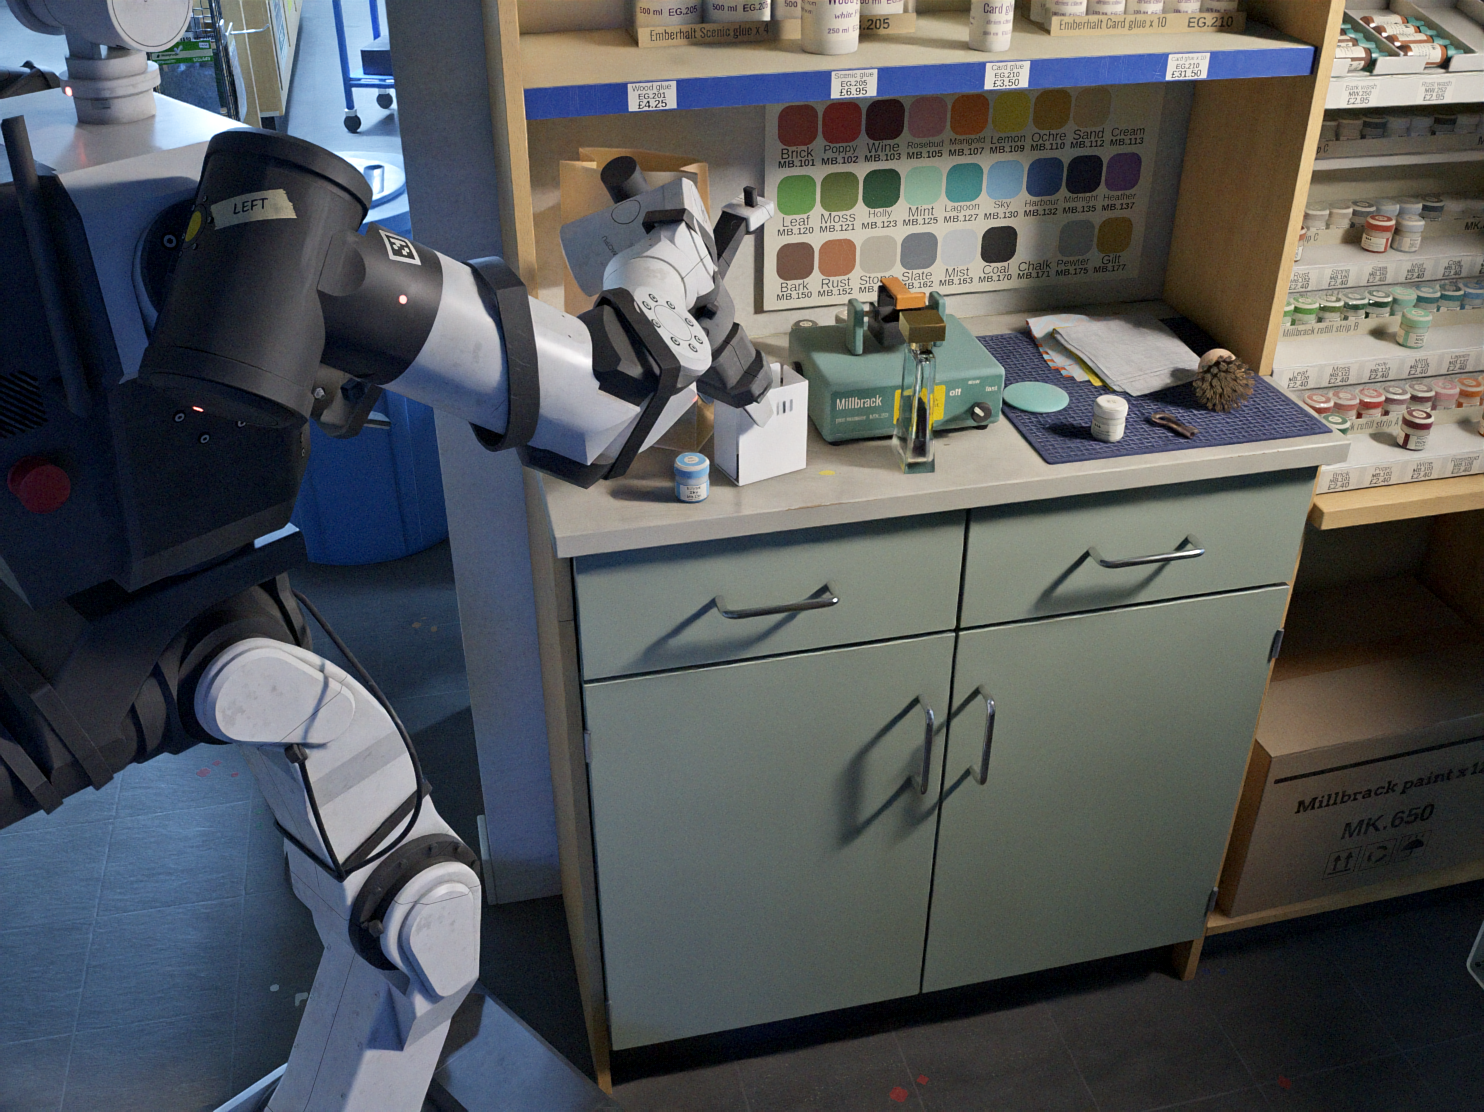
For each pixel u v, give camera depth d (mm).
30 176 780
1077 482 1481
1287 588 1656
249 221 772
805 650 1553
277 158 777
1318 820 1941
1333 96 1534
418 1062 1469
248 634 1104
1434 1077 1897
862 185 1696
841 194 1696
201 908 2177
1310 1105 1864
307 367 799
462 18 1505
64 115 937
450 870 1336
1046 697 1659
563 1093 1670
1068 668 1643
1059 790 1747
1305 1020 1984
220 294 766
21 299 842
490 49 1431
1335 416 1637
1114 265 1828
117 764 1070
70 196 821
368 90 6334
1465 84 1561
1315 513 1623
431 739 2520
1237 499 1568
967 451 1516
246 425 969
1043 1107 1870
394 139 5670
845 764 1644
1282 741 1871
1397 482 1651
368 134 5736
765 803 1648
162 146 871
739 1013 1832
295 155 777
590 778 1572
